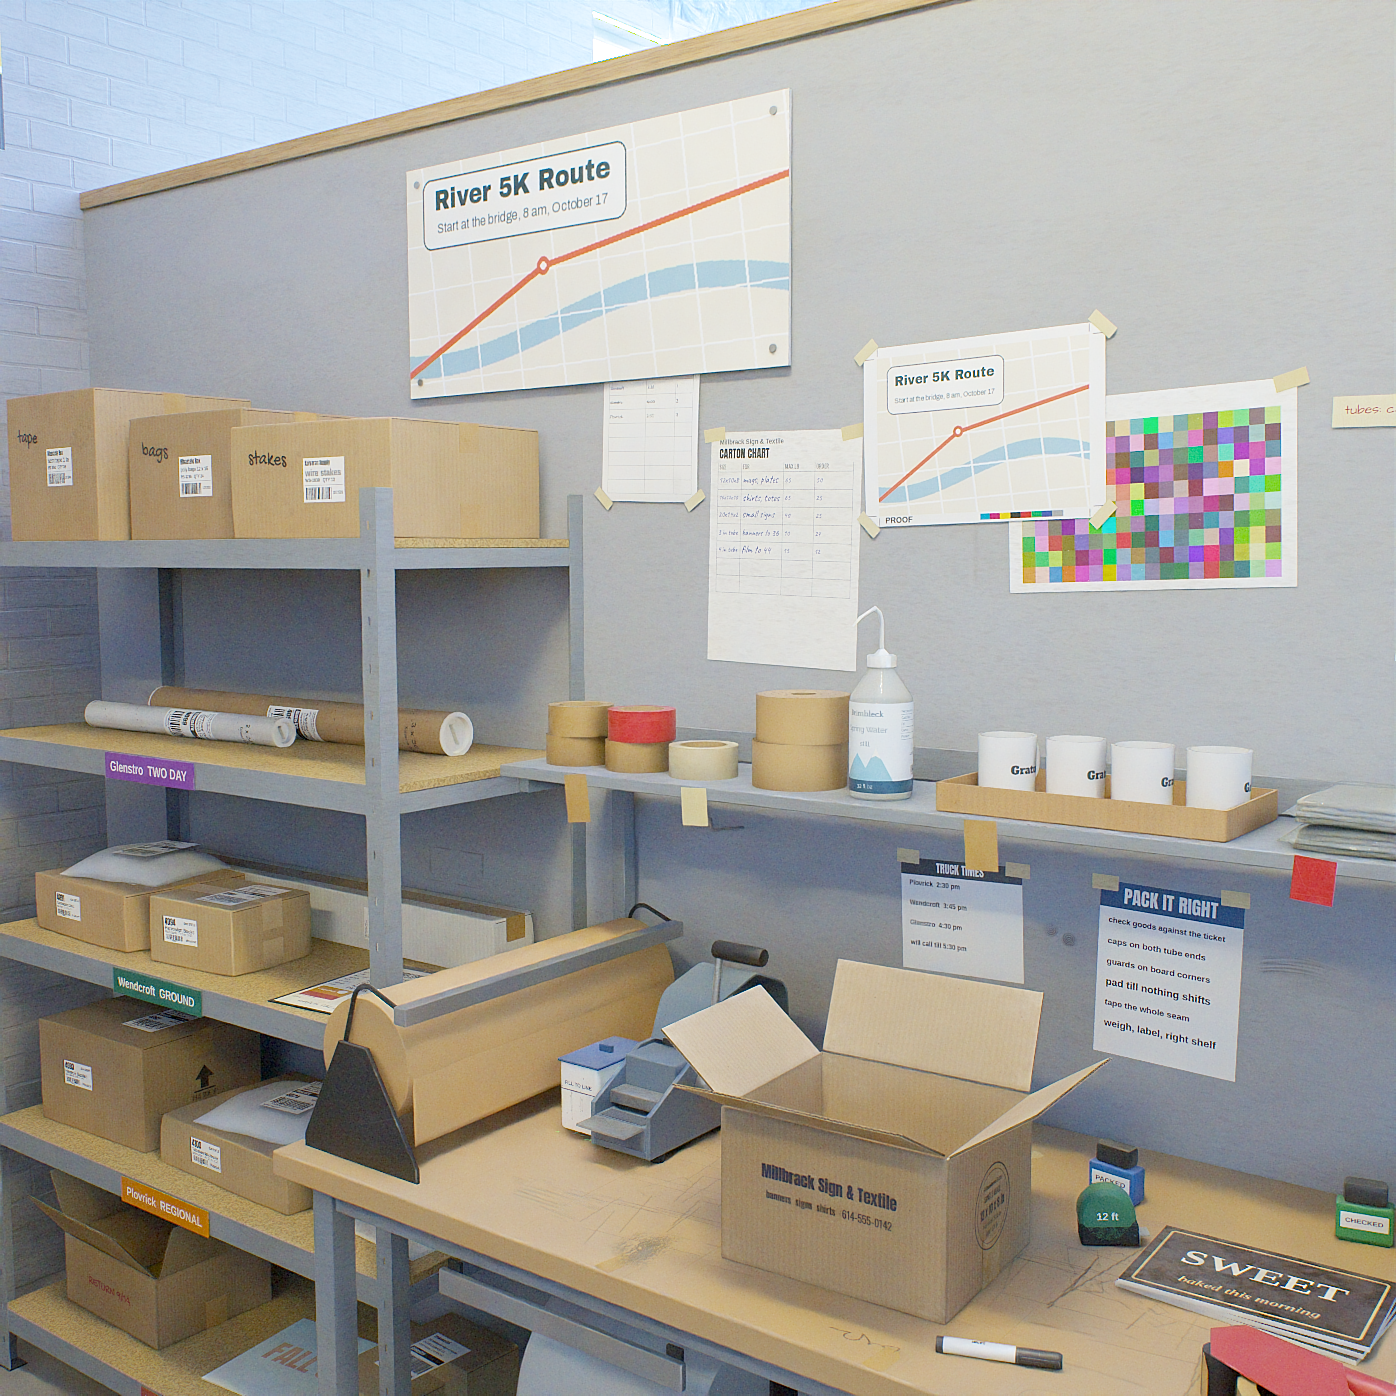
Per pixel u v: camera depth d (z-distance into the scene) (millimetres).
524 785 2593
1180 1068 2238
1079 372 2248
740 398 2618
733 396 2627
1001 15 2284
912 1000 2065
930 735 2447
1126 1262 1916
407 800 2546
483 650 3033
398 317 3107
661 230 2676
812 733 2296
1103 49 2195
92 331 3758
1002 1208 1885
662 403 2712
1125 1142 2300
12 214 3603
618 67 2710
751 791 2311
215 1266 3283
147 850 3260
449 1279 2111
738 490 2634
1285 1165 2158
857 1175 1810
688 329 2657
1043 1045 2369
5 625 3643
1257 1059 2171
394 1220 2199
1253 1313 1751
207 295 3475
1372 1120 2083
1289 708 2108
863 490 2487
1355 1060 2090
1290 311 2068
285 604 3391
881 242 2433
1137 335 2197
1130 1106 2291
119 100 3804
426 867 3180
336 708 3041
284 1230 2793
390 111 4487
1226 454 2132
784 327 2539
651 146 2676
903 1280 1786
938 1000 2046
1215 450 2141
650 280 2699
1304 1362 1571
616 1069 2318
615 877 2810
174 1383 3066
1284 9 2044
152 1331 3196
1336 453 2047
